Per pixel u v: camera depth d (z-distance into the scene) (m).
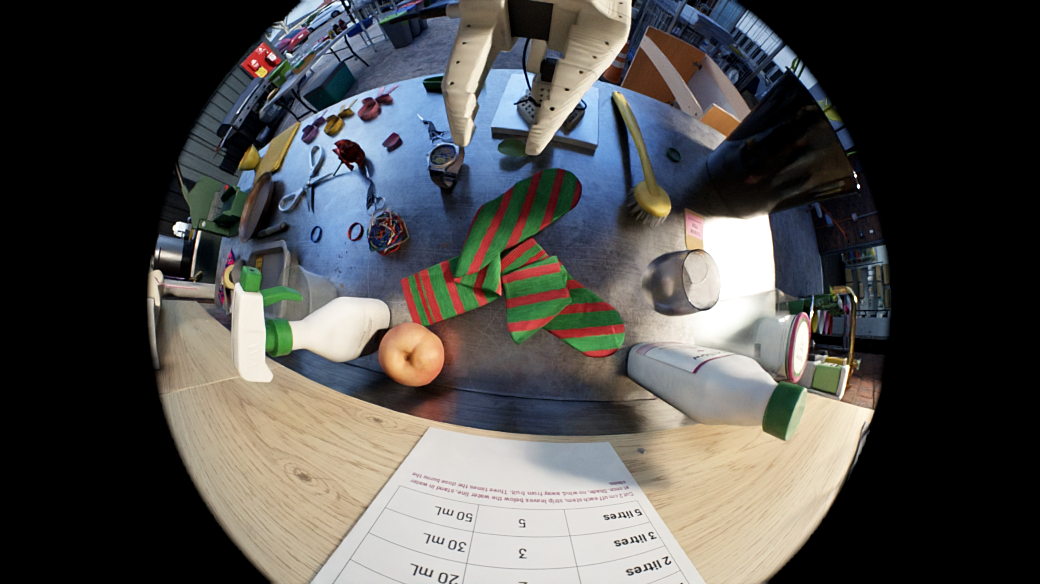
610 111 0.302
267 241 0.298
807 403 0.126
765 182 0.177
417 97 0.303
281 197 0.300
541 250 0.294
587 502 0.098
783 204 0.171
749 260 0.297
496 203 0.295
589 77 0.050
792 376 0.173
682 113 0.304
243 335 0.076
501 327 0.295
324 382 0.206
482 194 0.298
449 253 0.296
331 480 0.074
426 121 0.297
